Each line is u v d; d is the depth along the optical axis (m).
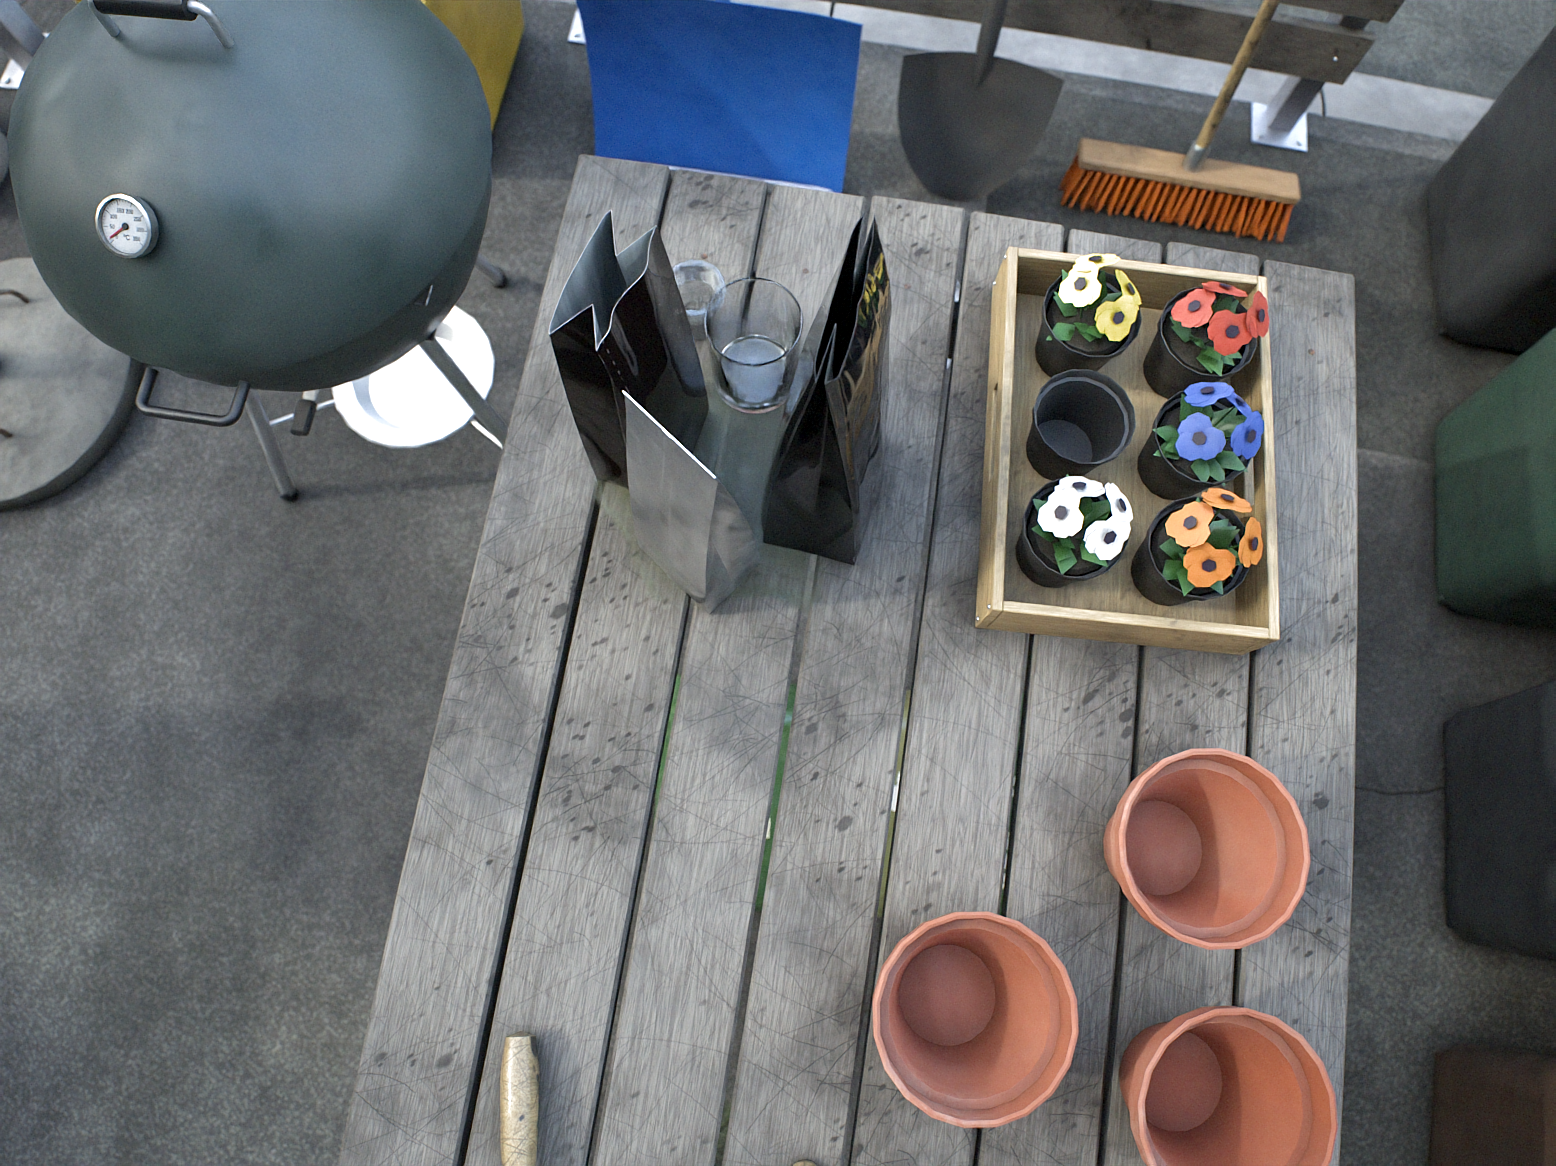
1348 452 0.933
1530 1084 1.244
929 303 0.966
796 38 1.597
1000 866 0.830
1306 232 1.851
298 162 0.856
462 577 1.651
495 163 1.862
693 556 0.769
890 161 1.875
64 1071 1.438
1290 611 0.891
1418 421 1.752
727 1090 1.454
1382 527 1.699
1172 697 0.869
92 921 1.497
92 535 1.660
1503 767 1.423
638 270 0.694
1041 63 1.942
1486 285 1.640
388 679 1.605
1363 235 1.852
